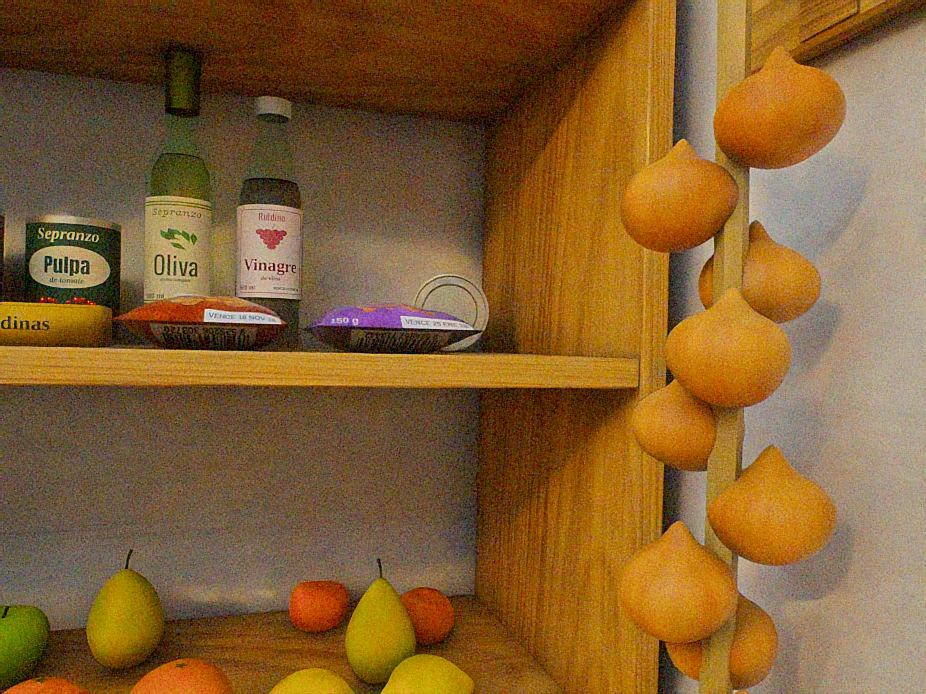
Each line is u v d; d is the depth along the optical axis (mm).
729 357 344
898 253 394
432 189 883
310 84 766
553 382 520
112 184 775
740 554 383
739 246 388
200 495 808
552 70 705
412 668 572
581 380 526
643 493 541
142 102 783
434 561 892
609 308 588
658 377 544
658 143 540
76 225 627
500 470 823
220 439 813
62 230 623
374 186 861
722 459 391
